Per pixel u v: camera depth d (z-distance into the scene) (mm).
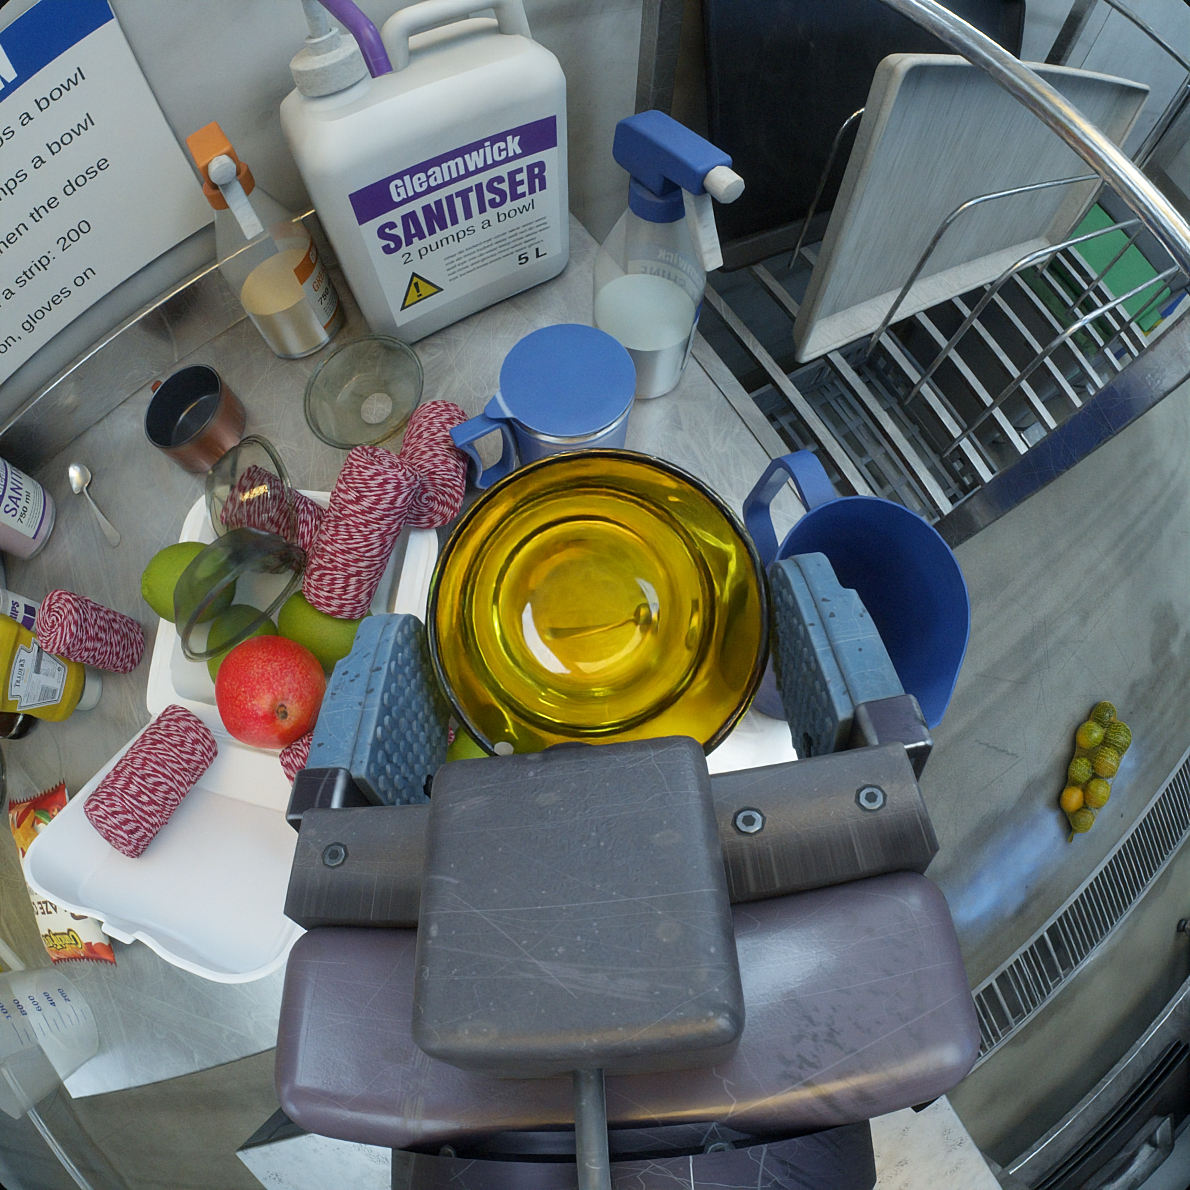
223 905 306
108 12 186
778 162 637
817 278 566
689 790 67
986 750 1288
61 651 359
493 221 436
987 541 1412
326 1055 66
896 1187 342
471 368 519
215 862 334
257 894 321
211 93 315
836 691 108
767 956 70
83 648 379
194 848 340
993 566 1396
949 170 500
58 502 488
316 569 381
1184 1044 786
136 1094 1005
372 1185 343
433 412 453
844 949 69
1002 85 197
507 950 57
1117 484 1471
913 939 68
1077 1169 696
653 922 57
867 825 82
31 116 214
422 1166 54
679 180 299
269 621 426
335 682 127
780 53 505
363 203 356
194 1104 1021
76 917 353
